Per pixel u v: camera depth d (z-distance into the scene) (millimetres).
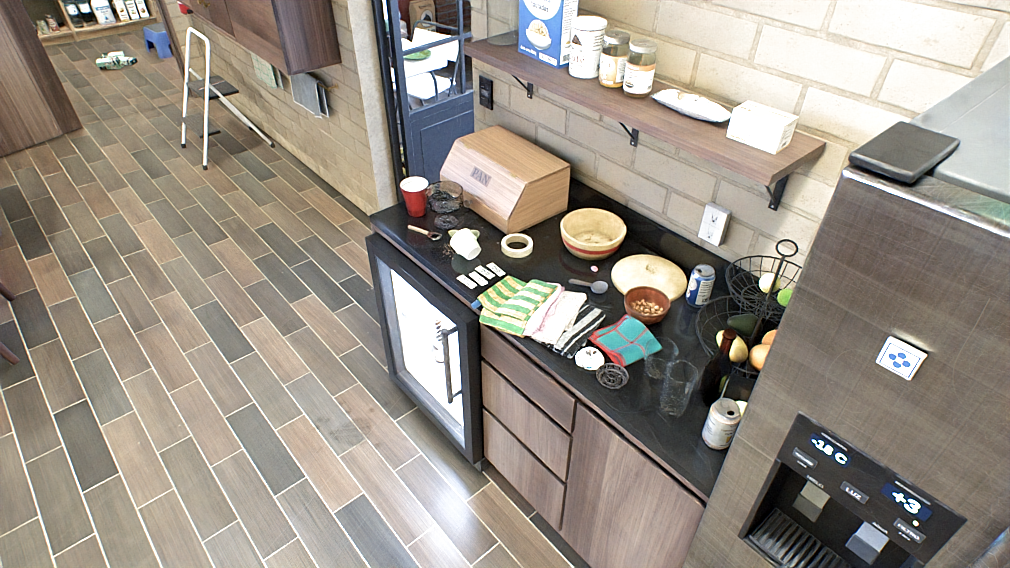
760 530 1177
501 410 2009
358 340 2976
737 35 1512
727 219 1743
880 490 892
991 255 661
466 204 2129
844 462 918
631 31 1744
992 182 702
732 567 1249
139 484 2372
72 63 5715
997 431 734
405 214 2176
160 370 2820
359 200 3817
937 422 785
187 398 2695
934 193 691
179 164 4293
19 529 2235
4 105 4237
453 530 2231
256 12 3014
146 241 3590
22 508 2297
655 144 1847
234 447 2501
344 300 3201
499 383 1934
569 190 2203
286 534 2217
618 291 1858
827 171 1483
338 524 2247
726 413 1357
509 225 2035
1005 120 827
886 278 756
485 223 2136
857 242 764
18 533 2224
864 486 910
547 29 1775
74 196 3957
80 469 2423
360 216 3811
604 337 1684
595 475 1709
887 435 848
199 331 3016
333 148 3785
